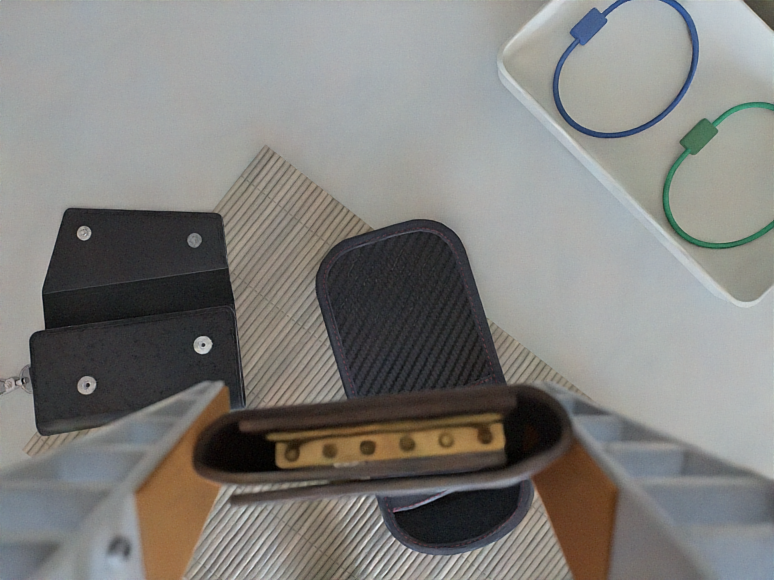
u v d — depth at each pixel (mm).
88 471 81
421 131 304
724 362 304
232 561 292
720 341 304
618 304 304
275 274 297
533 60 303
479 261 303
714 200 303
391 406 89
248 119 303
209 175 301
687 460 82
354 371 291
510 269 303
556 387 108
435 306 291
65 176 300
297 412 90
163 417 93
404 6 306
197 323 287
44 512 70
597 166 283
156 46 303
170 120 302
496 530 291
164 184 301
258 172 298
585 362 303
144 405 281
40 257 299
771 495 71
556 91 299
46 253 299
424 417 90
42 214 299
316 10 305
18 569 59
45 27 302
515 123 305
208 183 301
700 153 304
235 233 297
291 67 304
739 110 305
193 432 90
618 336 303
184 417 92
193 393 105
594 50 304
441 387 287
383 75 304
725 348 304
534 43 302
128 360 282
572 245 304
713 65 305
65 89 301
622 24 305
